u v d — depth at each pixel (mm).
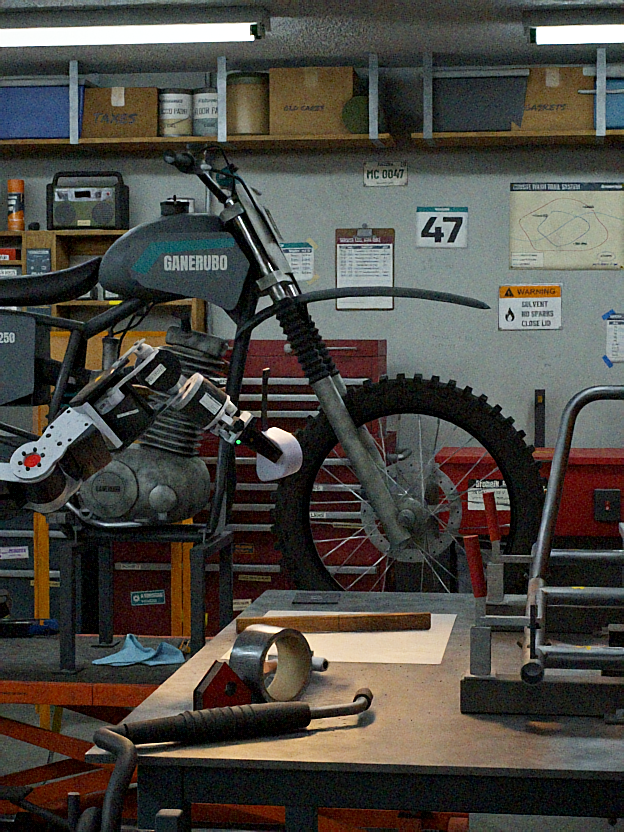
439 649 2463
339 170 6908
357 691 2053
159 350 2331
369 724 1995
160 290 4377
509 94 6464
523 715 2042
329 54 6528
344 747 1885
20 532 6609
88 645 4773
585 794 1833
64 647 4387
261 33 5644
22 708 6334
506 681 2045
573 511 6277
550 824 4833
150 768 1895
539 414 6790
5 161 7089
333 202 6916
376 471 4361
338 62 6732
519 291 6830
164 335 5966
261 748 1881
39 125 6715
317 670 2279
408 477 6919
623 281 6776
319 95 6569
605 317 6789
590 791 1832
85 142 6668
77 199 6879
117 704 4226
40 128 6716
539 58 6623
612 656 1926
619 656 1925
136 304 4519
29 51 6459
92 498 4401
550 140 6593
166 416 4472
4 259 6930
